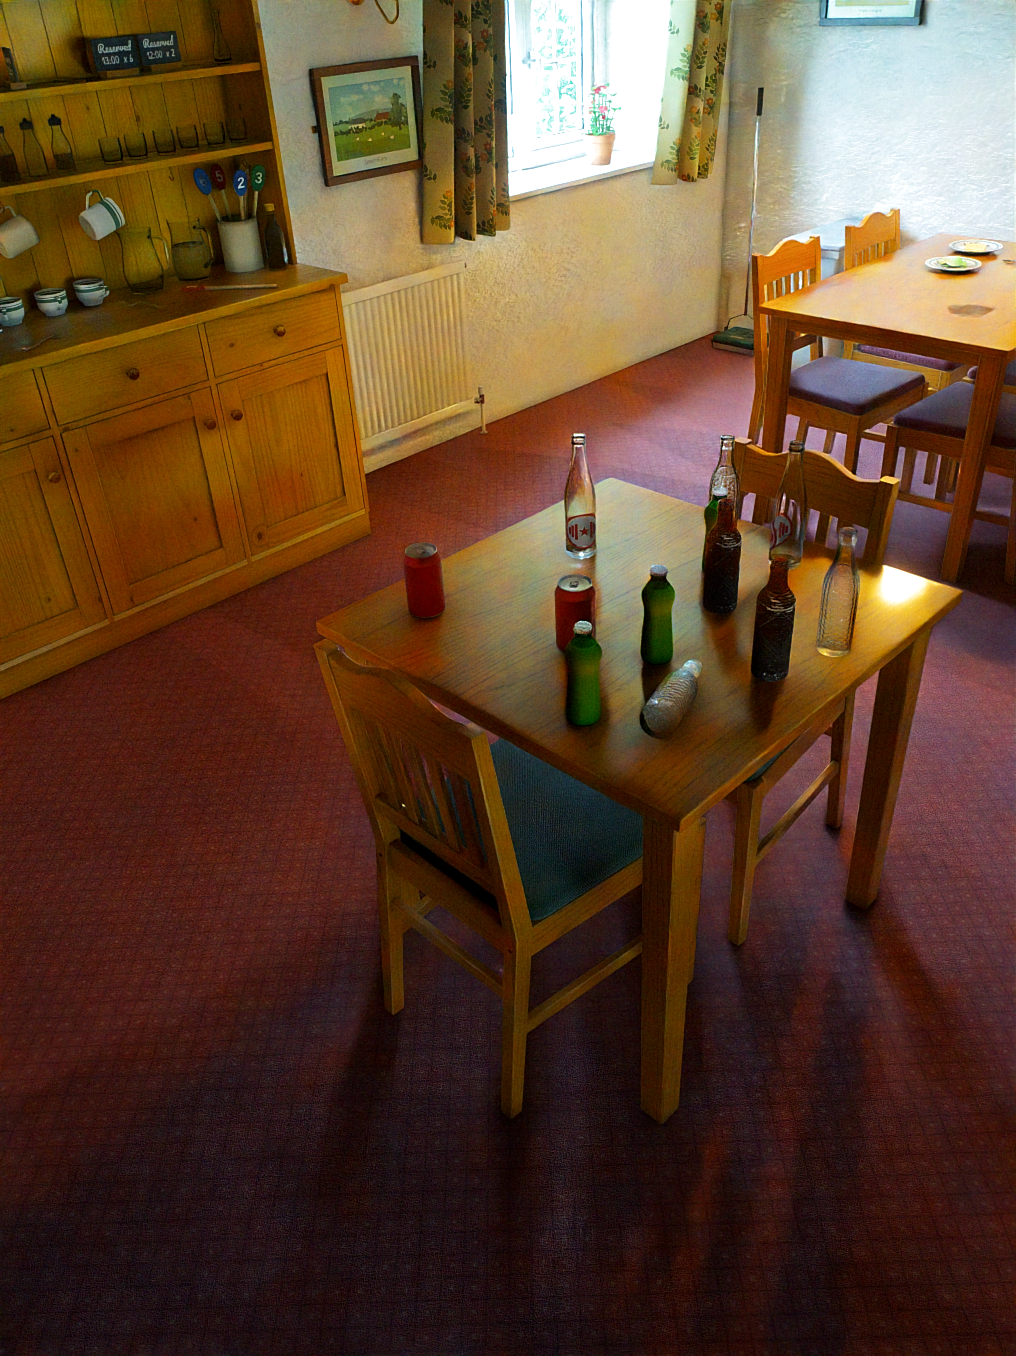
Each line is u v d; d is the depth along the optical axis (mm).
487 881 1666
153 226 3357
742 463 2237
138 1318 1654
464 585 1988
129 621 3311
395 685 1519
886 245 4023
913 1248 1682
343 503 3730
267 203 3449
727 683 1682
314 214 3760
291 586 3584
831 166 4893
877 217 3920
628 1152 1841
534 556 2070
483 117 3973
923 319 3196
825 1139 1842
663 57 4830
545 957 2207
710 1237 1713
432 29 3722
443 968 2196
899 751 2044
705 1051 2000
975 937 2193
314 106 3608
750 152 5140
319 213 3772
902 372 3661
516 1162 1836
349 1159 1856
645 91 4925
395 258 4070
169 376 3103
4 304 3000
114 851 2541
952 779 2603
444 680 1730
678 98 4707
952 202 4592
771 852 2427
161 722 2970
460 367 4401
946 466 3742
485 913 1749
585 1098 1931
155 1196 1818
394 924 1998
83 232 3214
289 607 3468
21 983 2220
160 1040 2084
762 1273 1663
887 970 2135
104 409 3001
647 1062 1816
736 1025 2045
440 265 4233
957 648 3073
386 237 4008
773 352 3476
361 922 2313
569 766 1550
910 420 3346
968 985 2095
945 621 3196
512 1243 1721
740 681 1685
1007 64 4232
